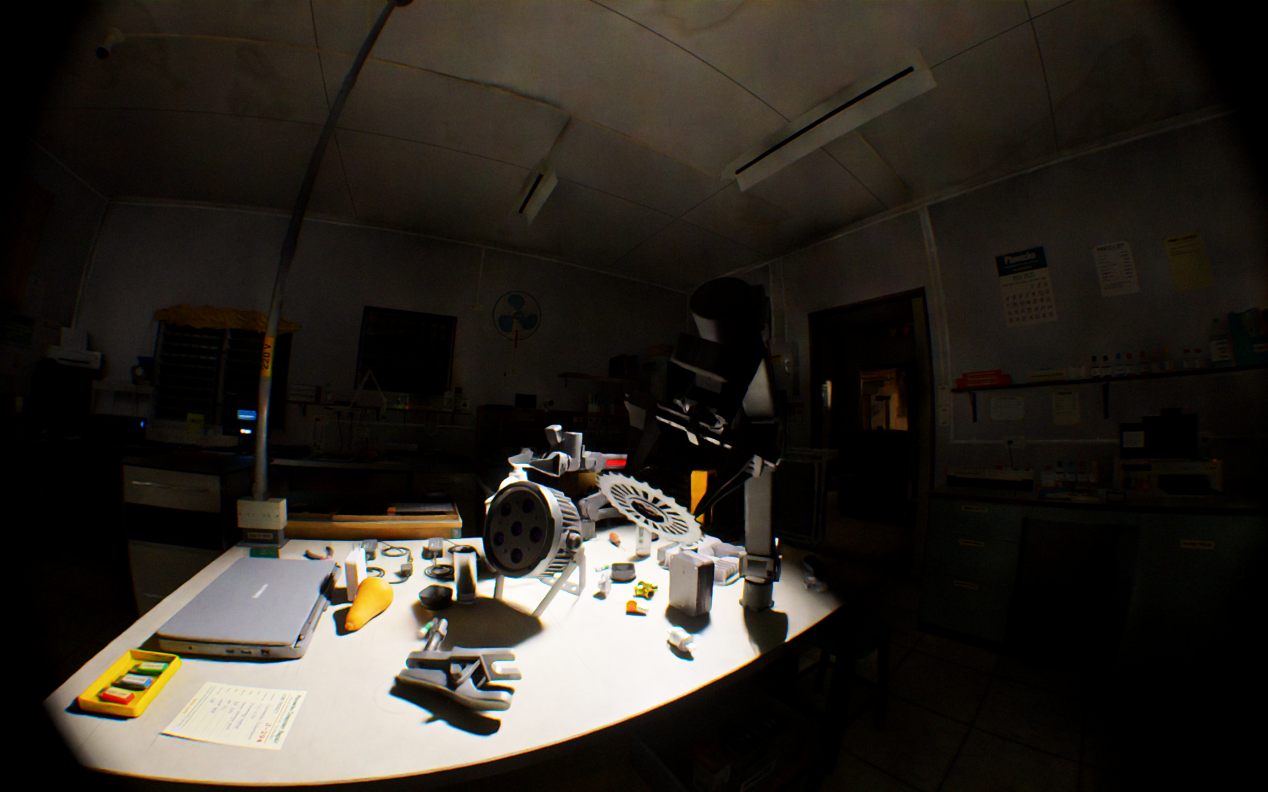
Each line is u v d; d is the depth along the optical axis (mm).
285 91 1162
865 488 3619
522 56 1280
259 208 2067
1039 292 1434
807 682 1203
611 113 1668
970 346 1808
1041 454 1398
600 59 1322
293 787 164
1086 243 1182
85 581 708
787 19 1041
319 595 499
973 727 727
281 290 729
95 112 667
